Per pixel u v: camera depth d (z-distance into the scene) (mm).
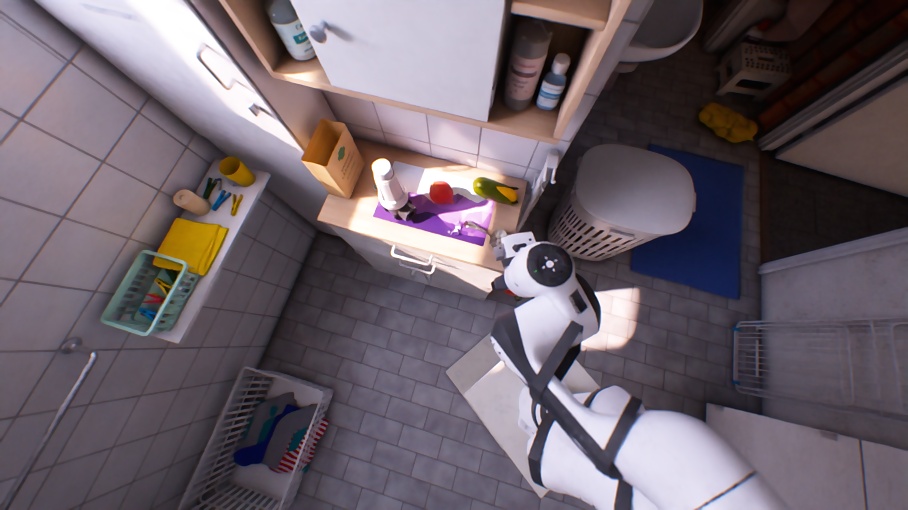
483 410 942
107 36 632
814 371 1388
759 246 1823
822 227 1858
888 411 1087
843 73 1627
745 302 1726
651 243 1820
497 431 926
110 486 1018
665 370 1623
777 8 1938
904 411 1029
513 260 555
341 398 1587
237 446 1525
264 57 605
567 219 1466
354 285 1761
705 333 1678
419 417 1560
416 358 1646
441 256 1005
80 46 683
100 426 937
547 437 604
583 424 396
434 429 1544
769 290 1697
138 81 768
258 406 1527
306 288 1757
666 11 1387
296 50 617
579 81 464
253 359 1577
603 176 1286
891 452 863
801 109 1802
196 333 1190
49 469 838
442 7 414
